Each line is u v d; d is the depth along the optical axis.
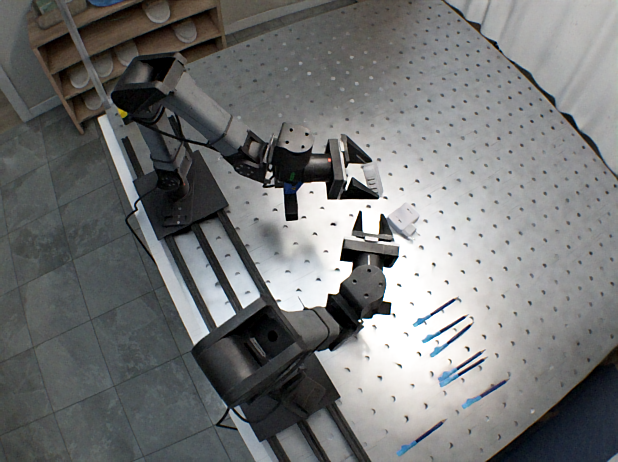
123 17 1.919
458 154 1.182
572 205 1.117
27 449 1.501
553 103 1.523
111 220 1.963
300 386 0.885
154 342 1.725
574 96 1.197
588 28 1.036
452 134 1.211
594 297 1.000
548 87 1.284
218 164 1.160
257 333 0.581
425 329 0.974
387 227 0.830
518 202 1.118
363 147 1.187
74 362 1.676
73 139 2.170
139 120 0.779
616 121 1.097
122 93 0.715
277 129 1.211
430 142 1.197
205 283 1.018
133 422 1.582
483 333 0.968
